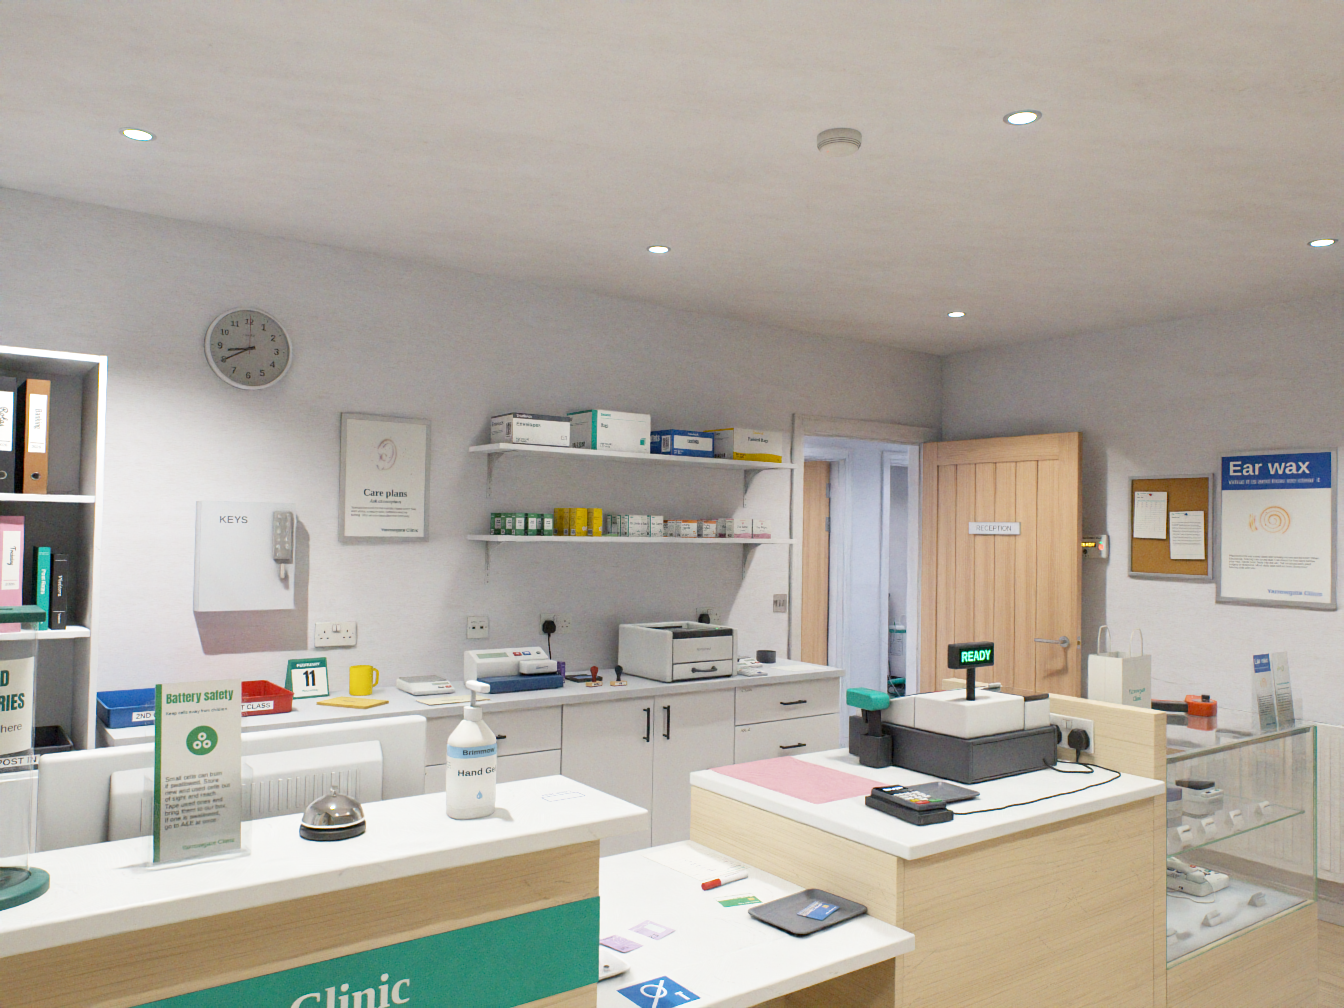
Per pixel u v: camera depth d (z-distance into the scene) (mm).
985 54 2102
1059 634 4832
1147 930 2502
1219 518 4410
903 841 1971
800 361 5003
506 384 4052
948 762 2465
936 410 5607
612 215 3219
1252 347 4334
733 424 4746
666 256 3690
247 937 1265
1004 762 2498
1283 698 3018
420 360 3840
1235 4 1894
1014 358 5271
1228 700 4371
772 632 4879
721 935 1902
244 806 1475
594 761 3699
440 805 1508
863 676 7006
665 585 4507
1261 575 4271
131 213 3270
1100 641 4846
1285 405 4223
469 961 1437
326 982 1319
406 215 3261
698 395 4625
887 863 1987
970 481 5273
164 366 3322
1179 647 4545
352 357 3687
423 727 1665
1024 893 2209
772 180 2873
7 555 2764
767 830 2266
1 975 1116
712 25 2000
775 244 3511
